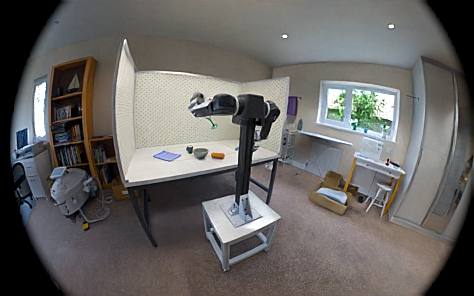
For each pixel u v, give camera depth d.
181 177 0.834
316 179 2.400
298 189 2.037
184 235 1.019
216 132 1.796
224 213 0.838
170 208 1.340
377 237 0.788
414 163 0.729
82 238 0.391
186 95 1.408
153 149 1.237
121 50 0.382
